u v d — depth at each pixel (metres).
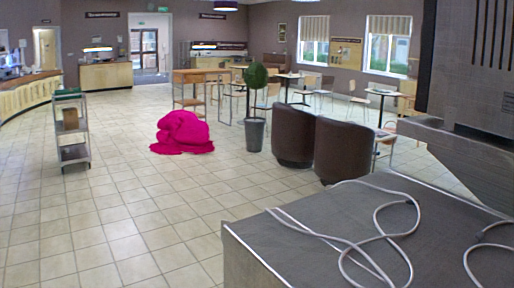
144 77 14.406
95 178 3.714
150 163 4.258
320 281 0.294
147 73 16.197
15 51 6.975
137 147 4.873
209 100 8.850
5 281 1.902
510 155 0.436
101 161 4.256
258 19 12.973
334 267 0.314
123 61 10.457
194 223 2.898
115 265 2.258
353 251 0.340
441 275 0.293
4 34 7.090
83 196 3.256
